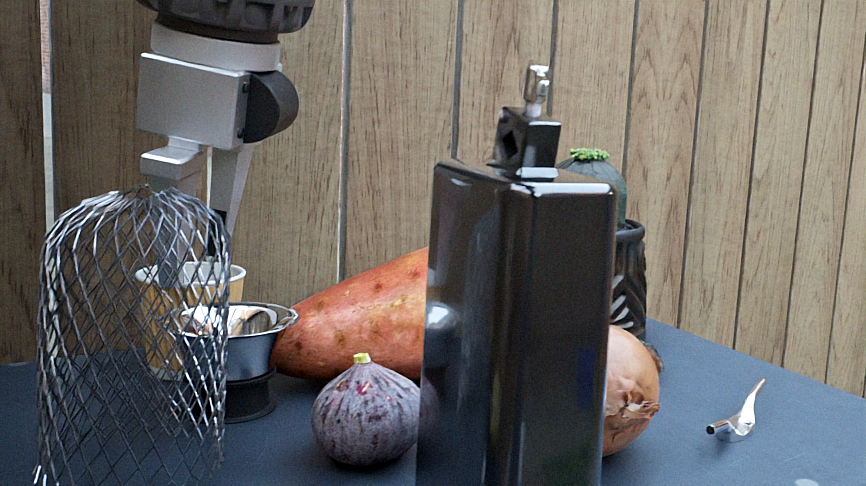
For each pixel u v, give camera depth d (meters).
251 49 0.494
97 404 0.498
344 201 0.751
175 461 0.437
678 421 0.546
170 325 0.493
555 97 0.871
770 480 0.473
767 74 1.074
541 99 0.363
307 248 0.731
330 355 0.535
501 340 0.340
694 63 0.989
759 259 1.125
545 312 0.343
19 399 0.496
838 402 0.605
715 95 1.020
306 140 0.715
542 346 0.345
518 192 0.331
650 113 0.958
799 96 1.122
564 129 0.885
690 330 1.062
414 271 0.560
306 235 0.729
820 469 0.492
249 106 0.506
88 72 0.608
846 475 0.487
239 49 0.489
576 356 0.355
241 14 0.471
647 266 0.995
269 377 0.502
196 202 0.410
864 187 1.253
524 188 0.332
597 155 0.692
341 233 0.759
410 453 0.469
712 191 1.045
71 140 0.608
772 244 1.137
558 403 0.354
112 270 0.638
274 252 0.714
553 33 0.864
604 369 0.367
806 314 1.213
